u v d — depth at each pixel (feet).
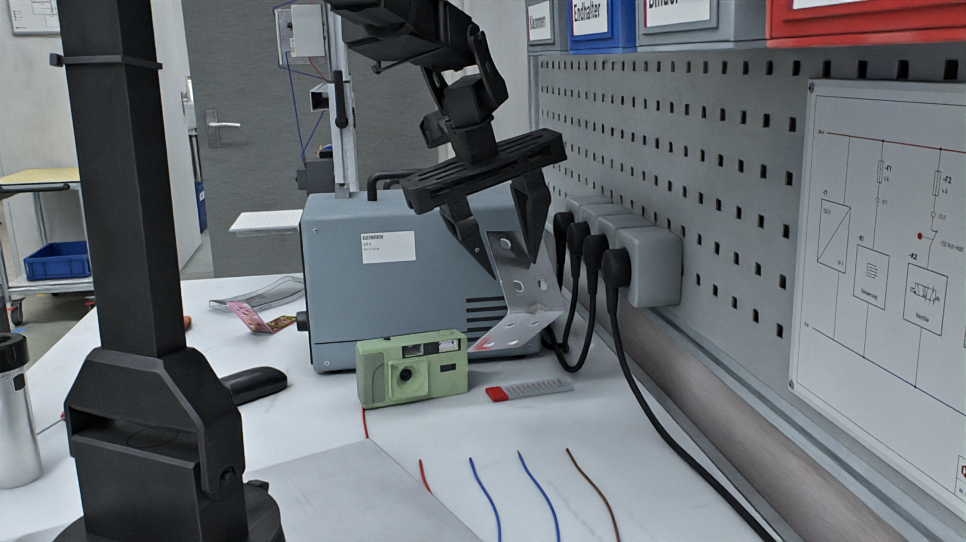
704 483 2.298
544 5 1.797
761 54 2.036
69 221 15.793
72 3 1.306
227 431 1.411
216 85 10.966
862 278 1.658
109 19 1.279
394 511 2.088
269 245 11.565
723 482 2.300
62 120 15.349
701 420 2.836
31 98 15.187
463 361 2.931
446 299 3.147
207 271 17.201
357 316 3.112
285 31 6.760
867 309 1.649
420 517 2.057
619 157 3.190
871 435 1.666
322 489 2.208
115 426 1.533
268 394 3.014
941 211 1.424
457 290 3.145
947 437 1.449
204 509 1.409
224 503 1.451
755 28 0.943
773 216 2.028
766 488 2.397
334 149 4.929
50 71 15.124
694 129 2.465
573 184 3.908
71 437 1.514
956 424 1.425
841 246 1.723
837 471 1.837
